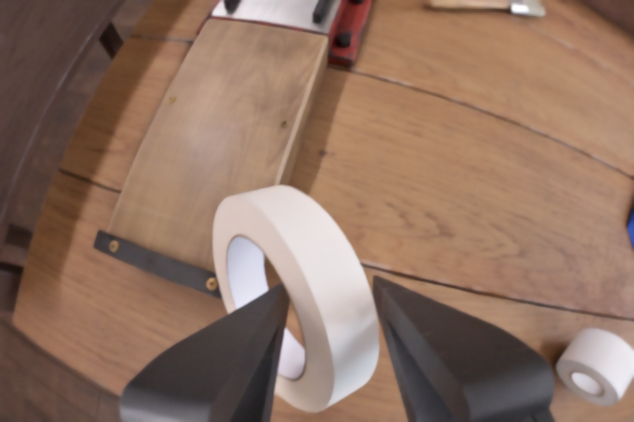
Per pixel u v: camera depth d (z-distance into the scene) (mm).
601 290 272
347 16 340
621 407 227
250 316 95
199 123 267
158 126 266
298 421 242
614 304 266
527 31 370
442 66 342
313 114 321
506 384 51
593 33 387
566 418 232
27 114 258
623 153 321
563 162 313
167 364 66
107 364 249
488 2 363
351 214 294
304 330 112
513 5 364
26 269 270
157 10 366
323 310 101
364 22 340
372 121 320
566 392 241
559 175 309
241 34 295
